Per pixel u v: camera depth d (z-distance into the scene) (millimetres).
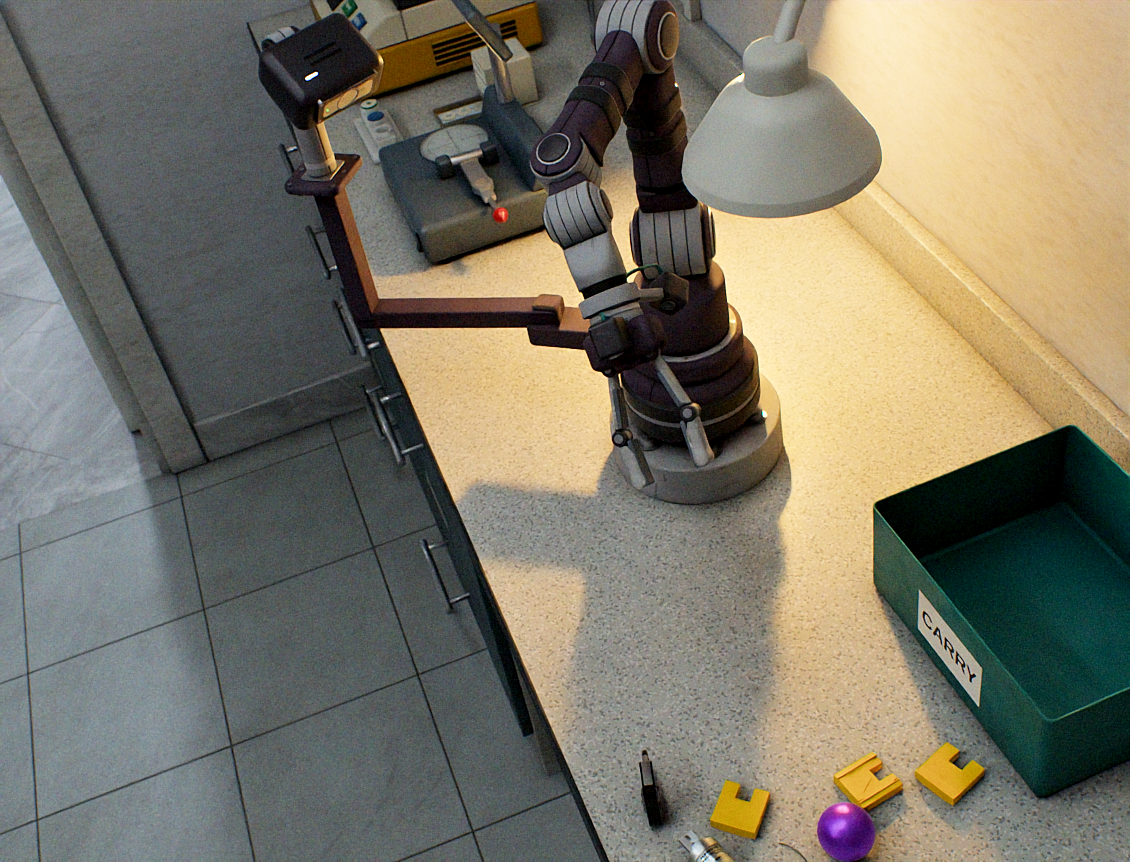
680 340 1237
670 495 1320
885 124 1483
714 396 1262
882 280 1529
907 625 1167
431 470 1982
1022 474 1199
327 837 2121
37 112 2276
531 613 1254
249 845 2134
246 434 2818
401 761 2204
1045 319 1303
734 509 1309
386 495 2669
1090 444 1167
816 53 1589
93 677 2443
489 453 1423
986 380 1384
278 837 2136
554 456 1404
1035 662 1124
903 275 1522
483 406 1480
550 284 1625
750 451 1297
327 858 2094
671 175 1151
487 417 1466
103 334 2586
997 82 1241
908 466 1314
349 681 2342
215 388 2743
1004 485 1200
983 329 1386
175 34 2292
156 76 2324
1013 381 1363
